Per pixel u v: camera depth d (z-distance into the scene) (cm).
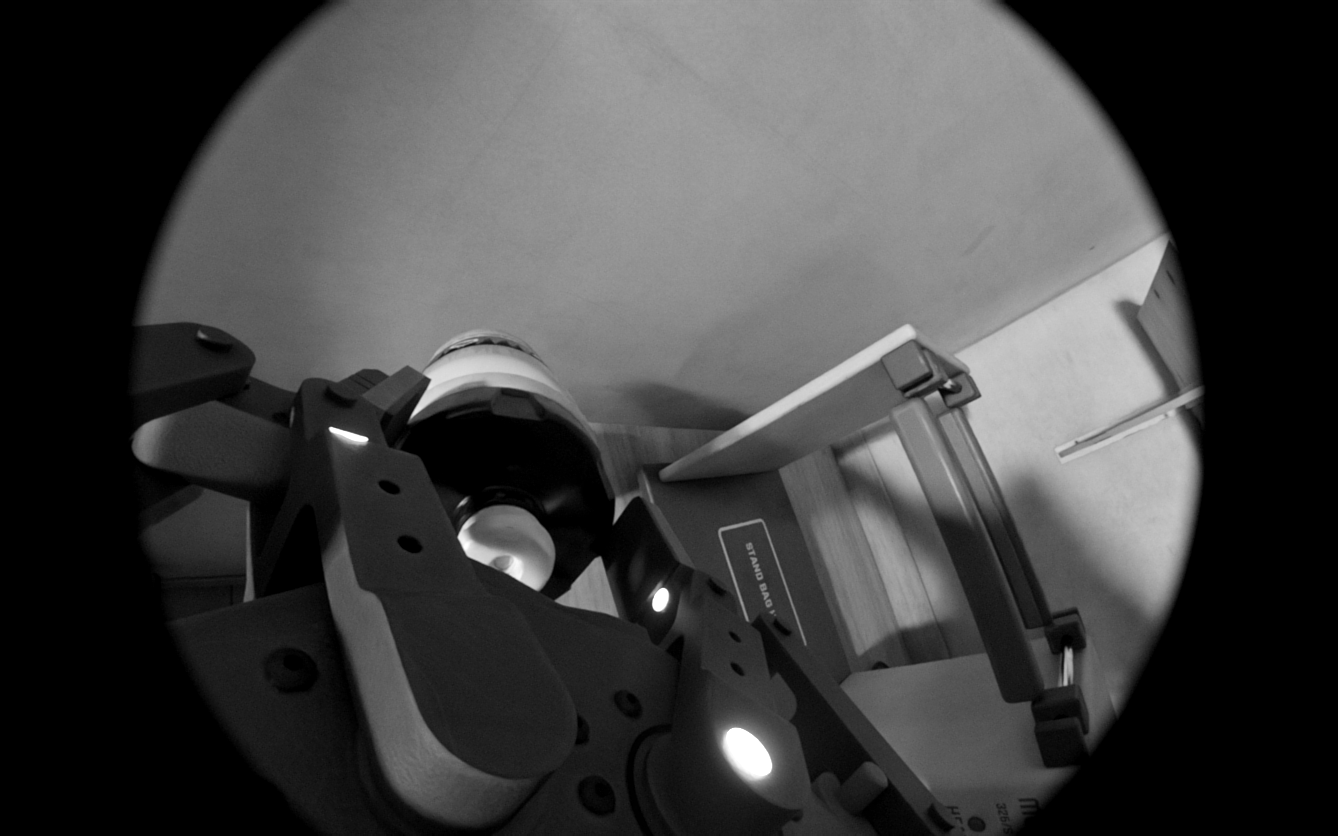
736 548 44.2
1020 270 42.5
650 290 31.5
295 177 16.3
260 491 5.6
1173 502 40.4
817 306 39.6
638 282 30.3
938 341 55.9
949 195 29.0
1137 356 44.2
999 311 51.7
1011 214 32.6
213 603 71.6
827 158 23.9
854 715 7.5
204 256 17.6
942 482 25.7
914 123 22.4
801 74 18.6
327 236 19.6
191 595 69.4
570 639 5.0
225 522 47.8
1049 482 51.7
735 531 45.3
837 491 69.9
